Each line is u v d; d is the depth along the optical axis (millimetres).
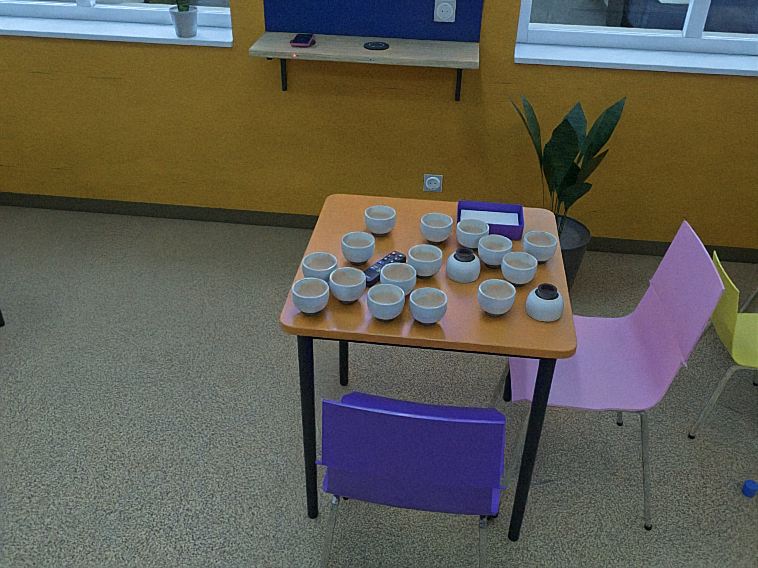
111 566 1986
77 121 3400
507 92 3080
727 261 3393
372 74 3107
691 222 3309
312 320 1709
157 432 2409
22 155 3538
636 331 2138
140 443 2366
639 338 2111
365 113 3208
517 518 2020
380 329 1685
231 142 3364
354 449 1448
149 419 2458
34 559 2000
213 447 2358
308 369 1805
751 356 2313
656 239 3378
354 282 1793
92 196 3620
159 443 2368
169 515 2131
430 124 3200
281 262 3310
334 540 2071
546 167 2857
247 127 3313
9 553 2014
